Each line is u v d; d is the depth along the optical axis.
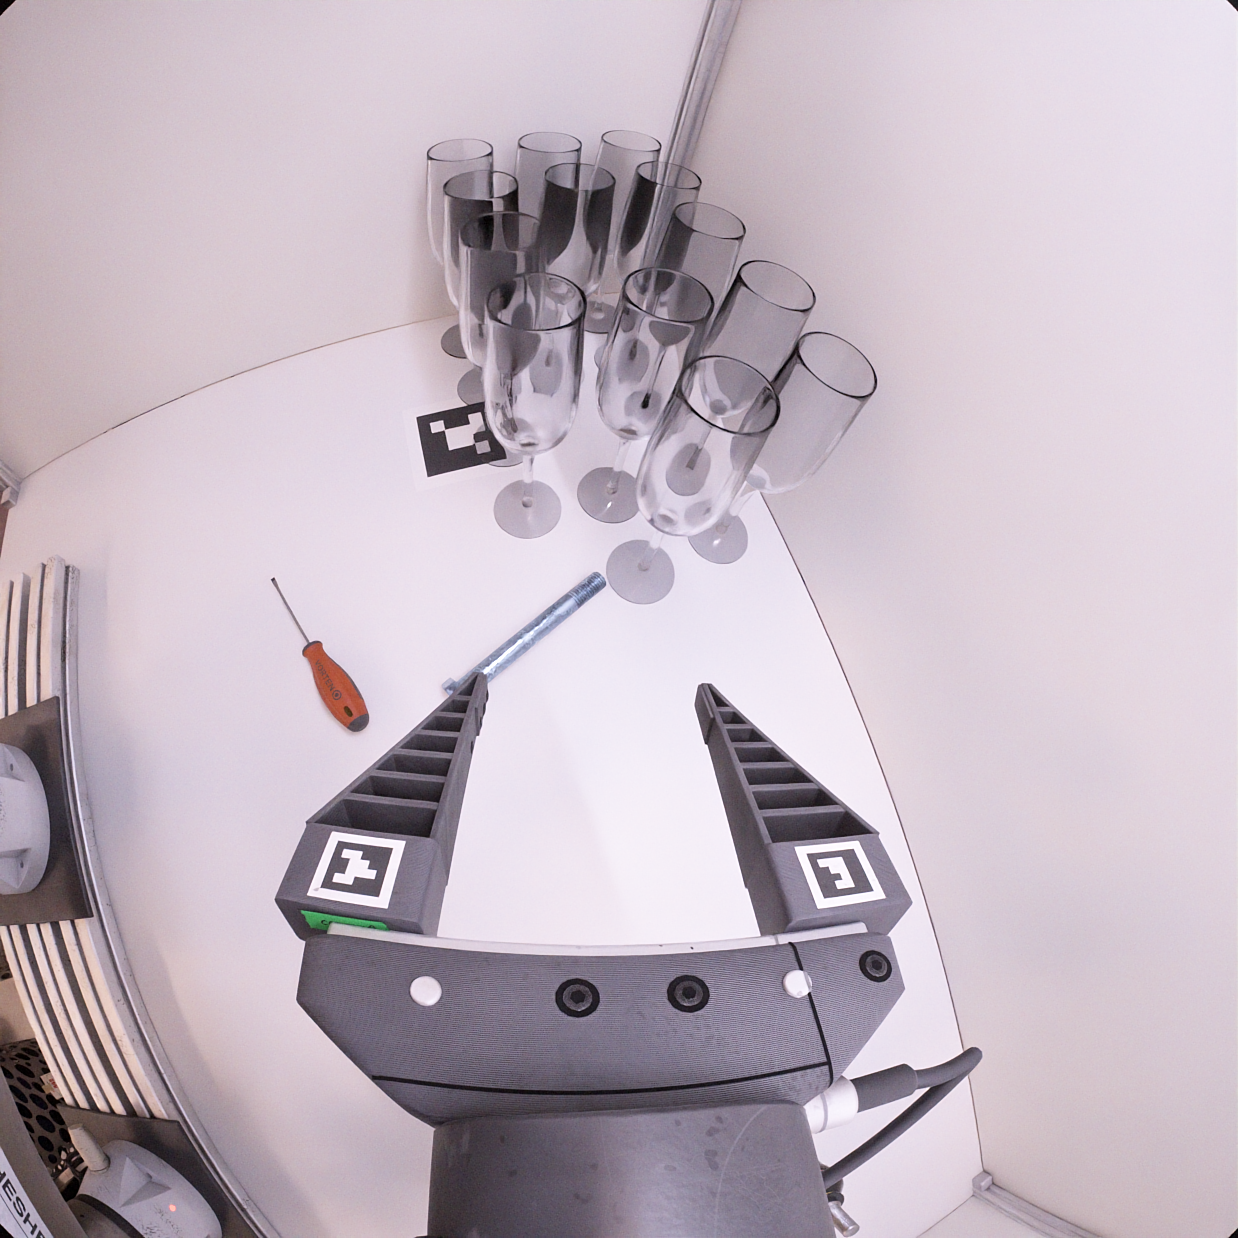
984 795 0.304
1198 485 0.132
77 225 0.187
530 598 0.411
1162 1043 0.136
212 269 0.313
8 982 0.555
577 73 0.279
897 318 0.268
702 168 0.372
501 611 0.404
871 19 0.153
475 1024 0.069
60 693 0.281
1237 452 0.108
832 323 0.322
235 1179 0.190
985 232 0.185
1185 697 0.156
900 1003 0.346
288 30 0.155
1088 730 0.217
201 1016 0.251
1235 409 0.102
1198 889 0.141
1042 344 0.186
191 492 0.386
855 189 0.247
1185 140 0.060
